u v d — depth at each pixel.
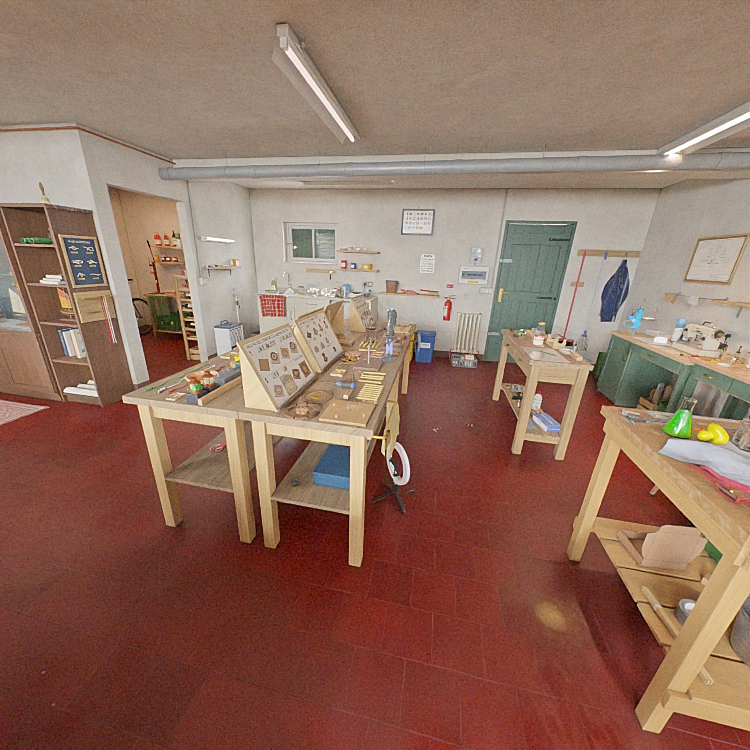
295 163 3.263
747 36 1.367
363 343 2.588
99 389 3.043
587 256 4.298
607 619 1.394
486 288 4.650
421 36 1.446
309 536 1.750
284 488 1.607
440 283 4.793
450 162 2.808
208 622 1.323
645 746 1.026
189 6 1.323
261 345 1.429
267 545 1.670
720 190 3.056
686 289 3.345
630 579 1.306
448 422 3.062
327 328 2.172
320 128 2.516
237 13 1.351
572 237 4.261
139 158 3.139
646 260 4.049
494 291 4.678
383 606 1.410
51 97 2.174
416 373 4.373
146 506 1.911
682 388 2.697
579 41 1.438
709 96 1.842
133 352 3.295
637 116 2.115
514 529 1.850
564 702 1.122
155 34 1.502
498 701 1.118
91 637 1.256
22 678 1.129
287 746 0.996
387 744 1.008
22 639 1.241
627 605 1.455
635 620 1.394
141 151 3.112
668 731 1.061
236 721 1.045
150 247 5.568
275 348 1.521
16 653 1.197
